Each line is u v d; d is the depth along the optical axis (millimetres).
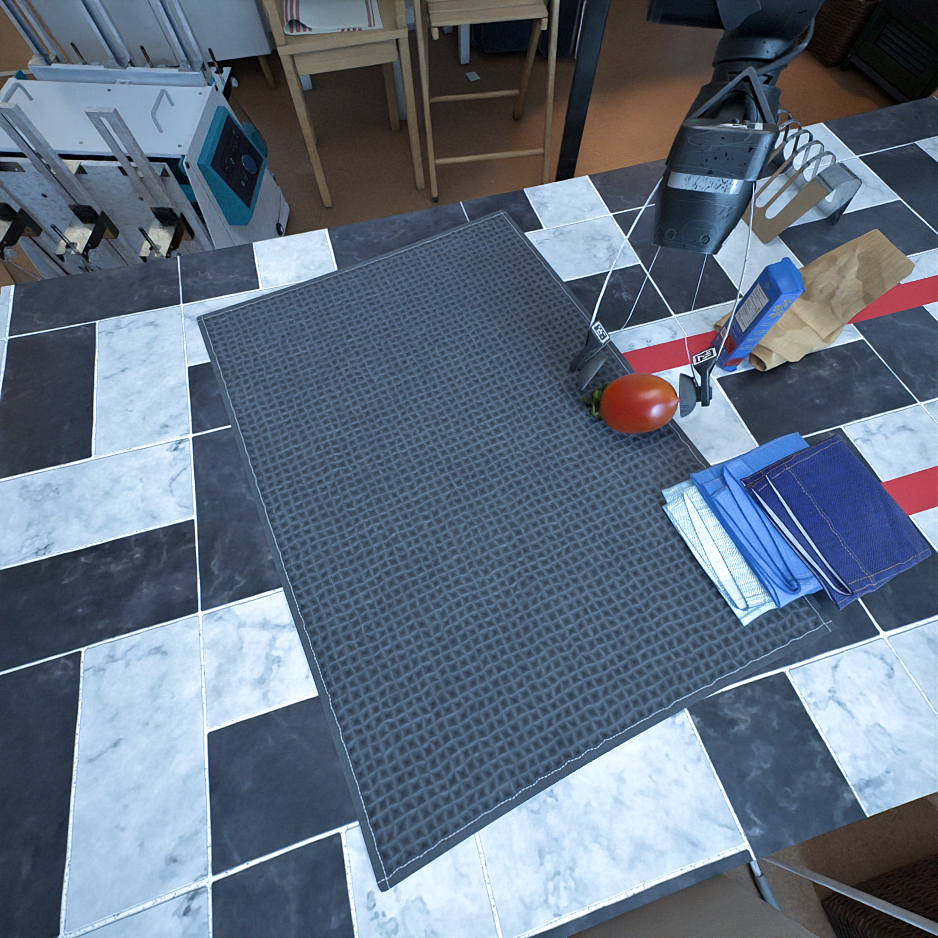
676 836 332
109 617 394
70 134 1121
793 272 403
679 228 356
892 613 396
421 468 449
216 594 402
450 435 464
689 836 332
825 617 391
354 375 495
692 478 431
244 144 1271
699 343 517
